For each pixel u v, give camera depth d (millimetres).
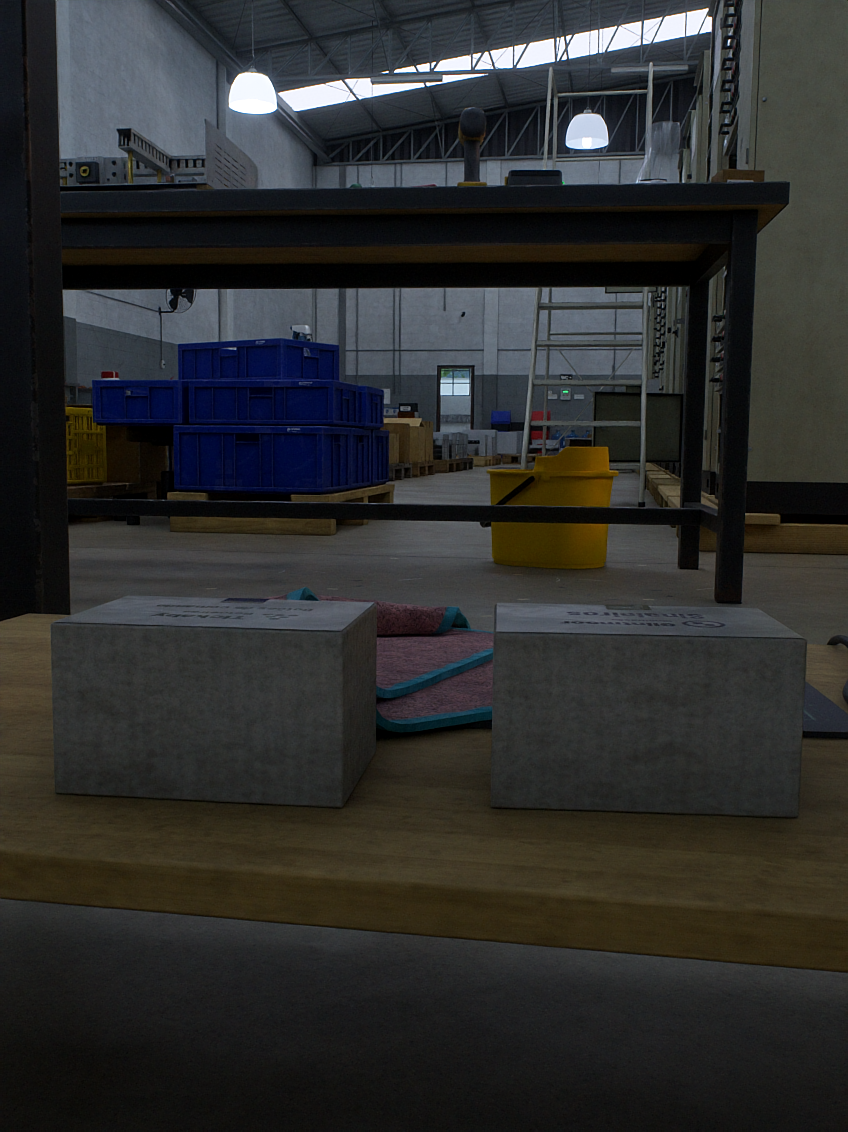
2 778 440
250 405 4151
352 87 22320
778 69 3375
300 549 3452
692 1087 581
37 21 847
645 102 24283
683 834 384
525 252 2814
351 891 345
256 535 3947
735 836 383
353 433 4338
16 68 834
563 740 404
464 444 13937
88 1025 637
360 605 463
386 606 716
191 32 17408
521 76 22936
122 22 15848
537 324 6501
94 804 409
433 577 2769
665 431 6749
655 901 329
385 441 4982
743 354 2304
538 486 2981
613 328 24764
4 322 857
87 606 2232
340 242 2377
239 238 2399
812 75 3360
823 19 3338
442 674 594
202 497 4008
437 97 23574
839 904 327
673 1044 623
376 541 3757
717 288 4689
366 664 450
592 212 2320
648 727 401
